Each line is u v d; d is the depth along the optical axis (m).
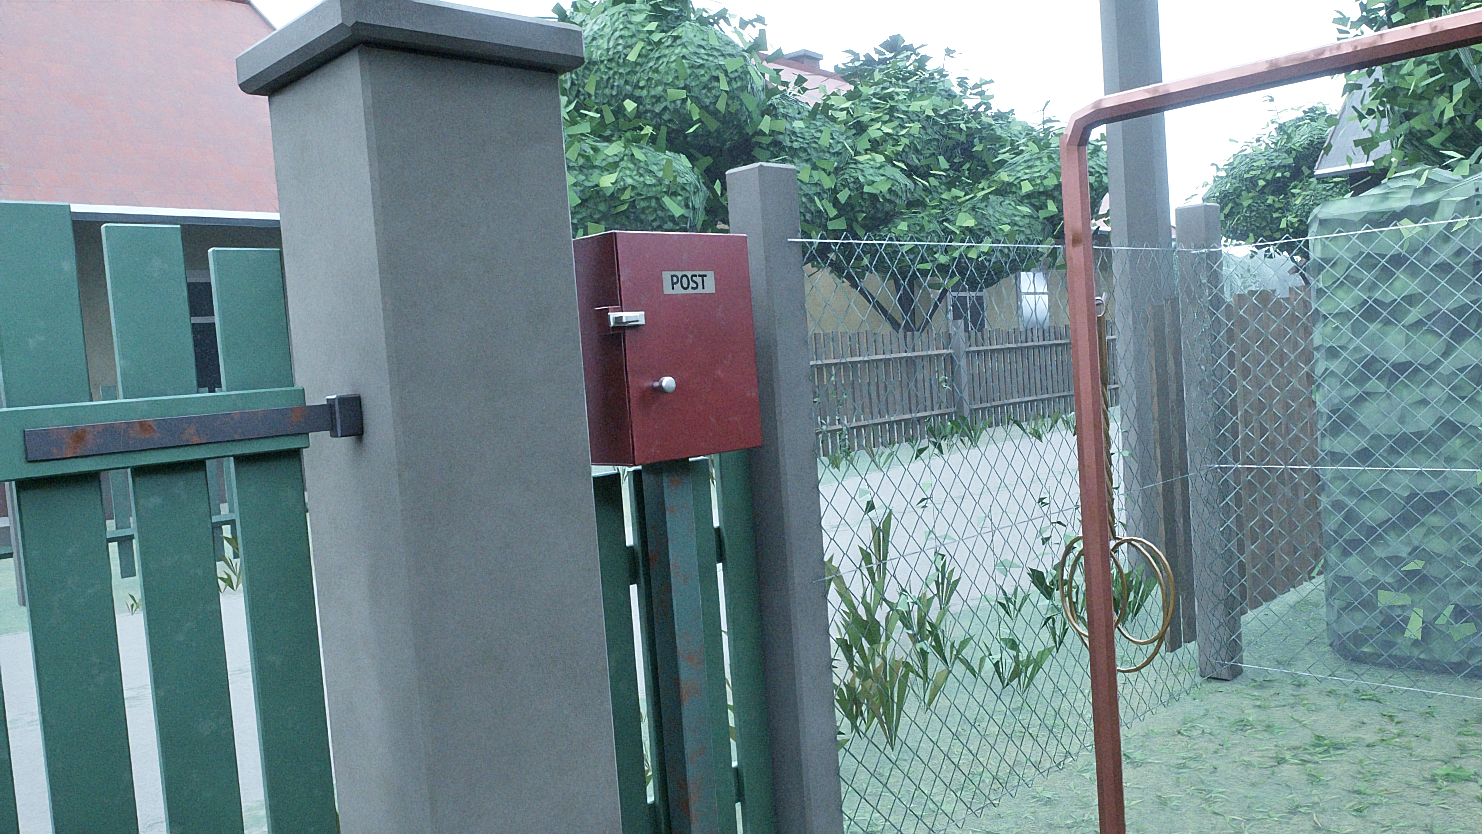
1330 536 3.472
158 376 1.363
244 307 1.433
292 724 1.470
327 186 1.501
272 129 1.608
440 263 1.472
